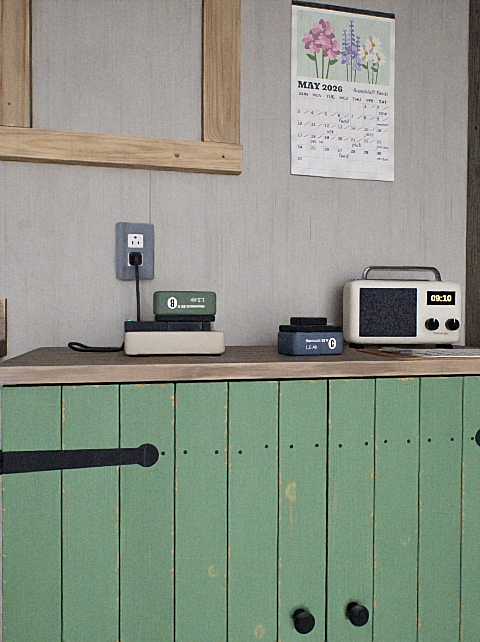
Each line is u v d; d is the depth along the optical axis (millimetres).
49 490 761
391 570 883
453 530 908
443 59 1389
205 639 816
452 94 1397
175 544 804
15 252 1169
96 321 1210
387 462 878
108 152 1171
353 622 838
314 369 836
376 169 1346
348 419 861
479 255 1360
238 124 1234
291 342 957
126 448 781
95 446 774
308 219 1316
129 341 909
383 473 877
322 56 1310
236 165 1235
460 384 905
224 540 820
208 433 811
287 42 1295
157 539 797
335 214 1332
